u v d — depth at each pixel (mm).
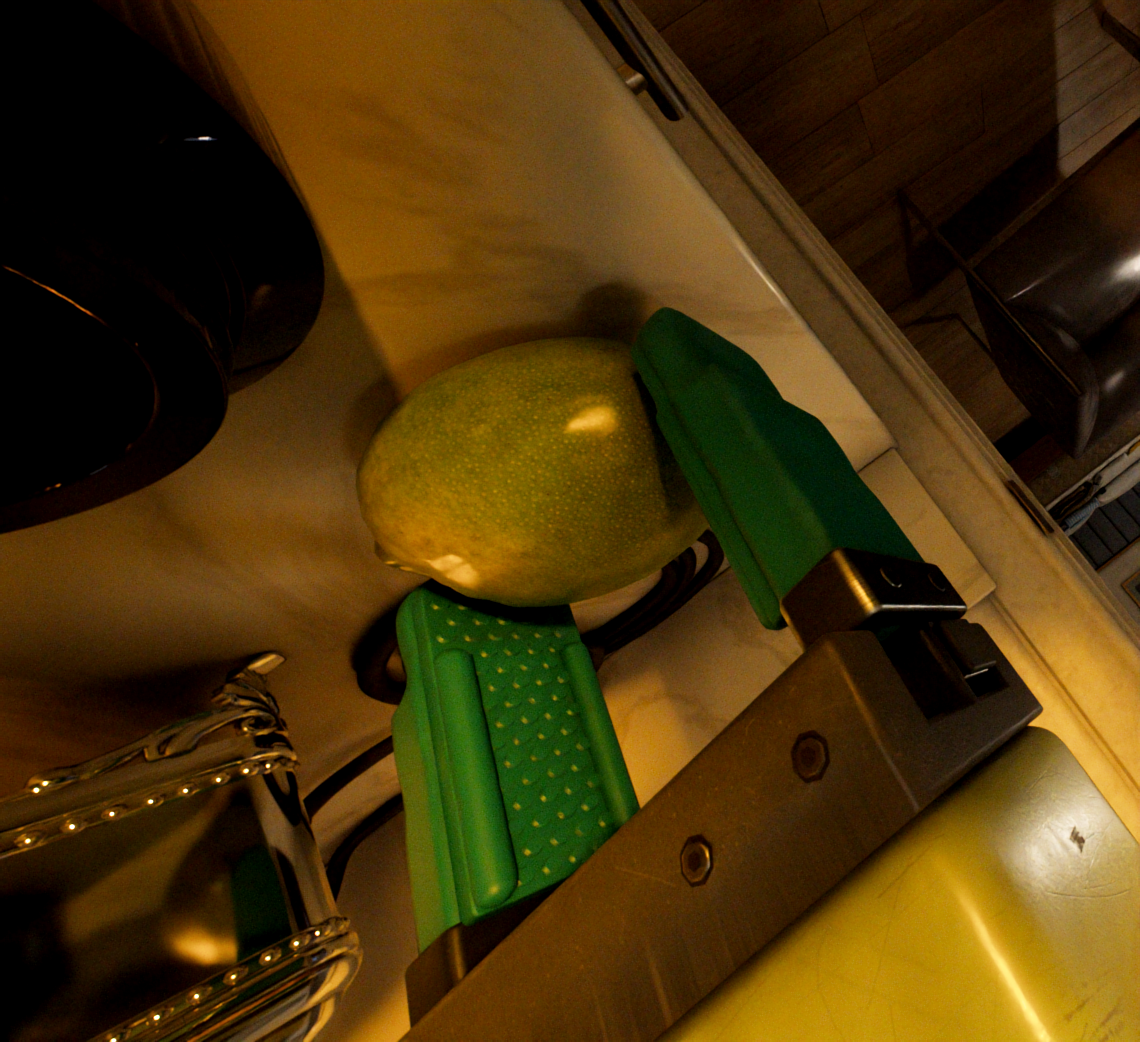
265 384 89
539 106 82
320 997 108
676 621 272
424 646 98
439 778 87
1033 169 1492
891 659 73
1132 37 1175
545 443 88
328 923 114
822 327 316
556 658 114
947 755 53
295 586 124
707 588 274
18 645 97
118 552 95
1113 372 1587
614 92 87
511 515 87
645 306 122
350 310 88
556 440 89
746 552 72
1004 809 53
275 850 115
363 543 126
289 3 61
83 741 122
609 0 156
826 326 317
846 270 380
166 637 114
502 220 91
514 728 98
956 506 282
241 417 91
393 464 84
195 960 100
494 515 86
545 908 58
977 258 1188
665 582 235
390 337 95
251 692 127
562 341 101
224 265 55
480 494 85
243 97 56
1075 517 3460
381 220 81
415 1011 74
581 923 56
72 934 94
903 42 965
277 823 118
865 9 881
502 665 104
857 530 77
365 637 152
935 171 1266
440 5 68
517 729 98
